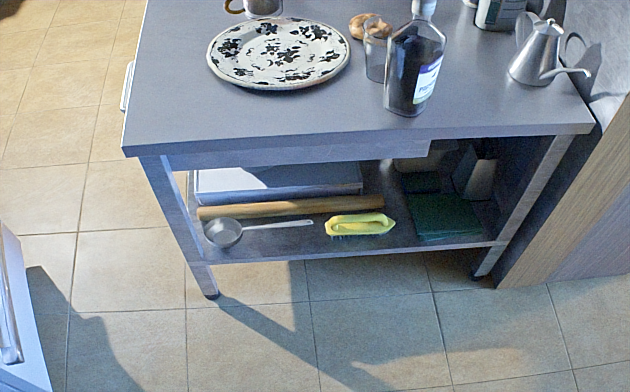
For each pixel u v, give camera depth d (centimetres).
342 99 109.0
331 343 167.6
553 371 161.4
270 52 116.1
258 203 155.9
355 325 171.1
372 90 110.5
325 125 105.0
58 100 227.7
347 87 111.0
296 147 116.8
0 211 194.6
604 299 175.3
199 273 157.3
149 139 103.0
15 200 197.5
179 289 177.7
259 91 110.3
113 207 195.8
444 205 159.6
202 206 160.7
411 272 181.7
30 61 243.8
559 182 128.2
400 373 162.1
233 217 155.3
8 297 134.1
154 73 113.7
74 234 189.2
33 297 174.9
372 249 152.8
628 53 92.7
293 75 111.3
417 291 177.7
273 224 150.9
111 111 223.2
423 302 175.5
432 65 93.7
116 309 173.2
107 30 255.7
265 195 158.3
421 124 105.3
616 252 162.1
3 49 250.5
